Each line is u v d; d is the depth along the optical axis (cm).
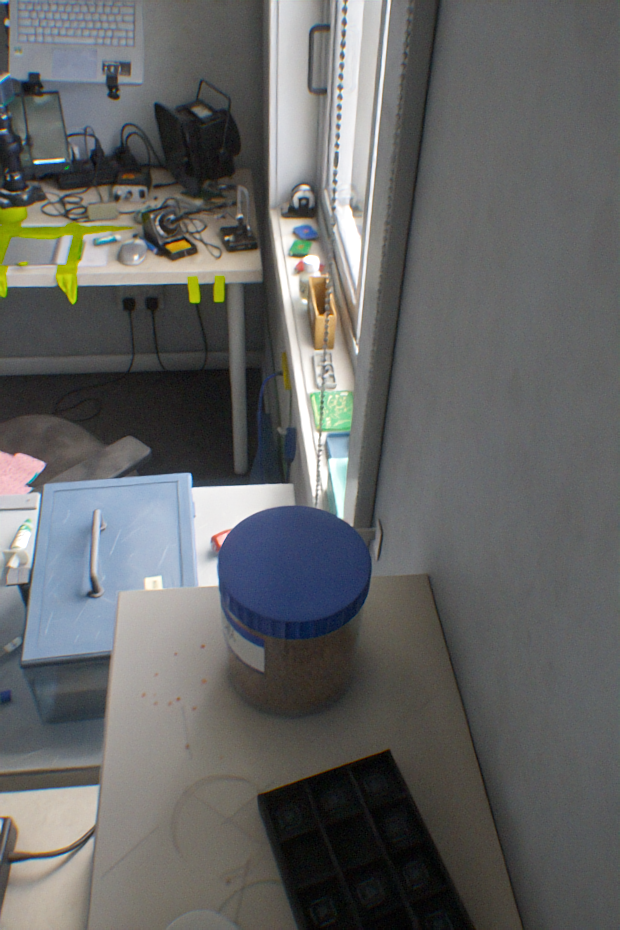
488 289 42.3
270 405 260.3
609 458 29.7
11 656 107.5
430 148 52.6
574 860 34.5
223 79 224.1
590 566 31.6
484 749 46.5
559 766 35.6
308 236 178.7
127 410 269.4
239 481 240.4
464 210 45.9
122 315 271.3
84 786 100.0
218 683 50.8
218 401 274.6
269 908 41.3
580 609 32.7
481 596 45.8
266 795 44.0
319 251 176.2
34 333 272.8
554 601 35.4
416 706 50.1
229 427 264.6
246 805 45.2
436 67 50.5
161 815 44.6
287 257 173.8
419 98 52.8
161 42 216.3
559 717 35.4
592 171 30.1
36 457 185.5
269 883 42.2
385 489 72.8
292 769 46.8
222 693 50.3
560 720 35.3
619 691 29.7
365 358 69.9
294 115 177.8
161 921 40.8
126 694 50.1
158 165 234.3
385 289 62.3
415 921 39.7
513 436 39.5
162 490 111.5
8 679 104.9
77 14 195.9
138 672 51.3
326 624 43.1
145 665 51.6
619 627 29.5
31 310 266.8
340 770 45.2
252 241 200.1
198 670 51.5
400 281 61.9
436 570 55.7
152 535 105.3
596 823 32.2
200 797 45.5
